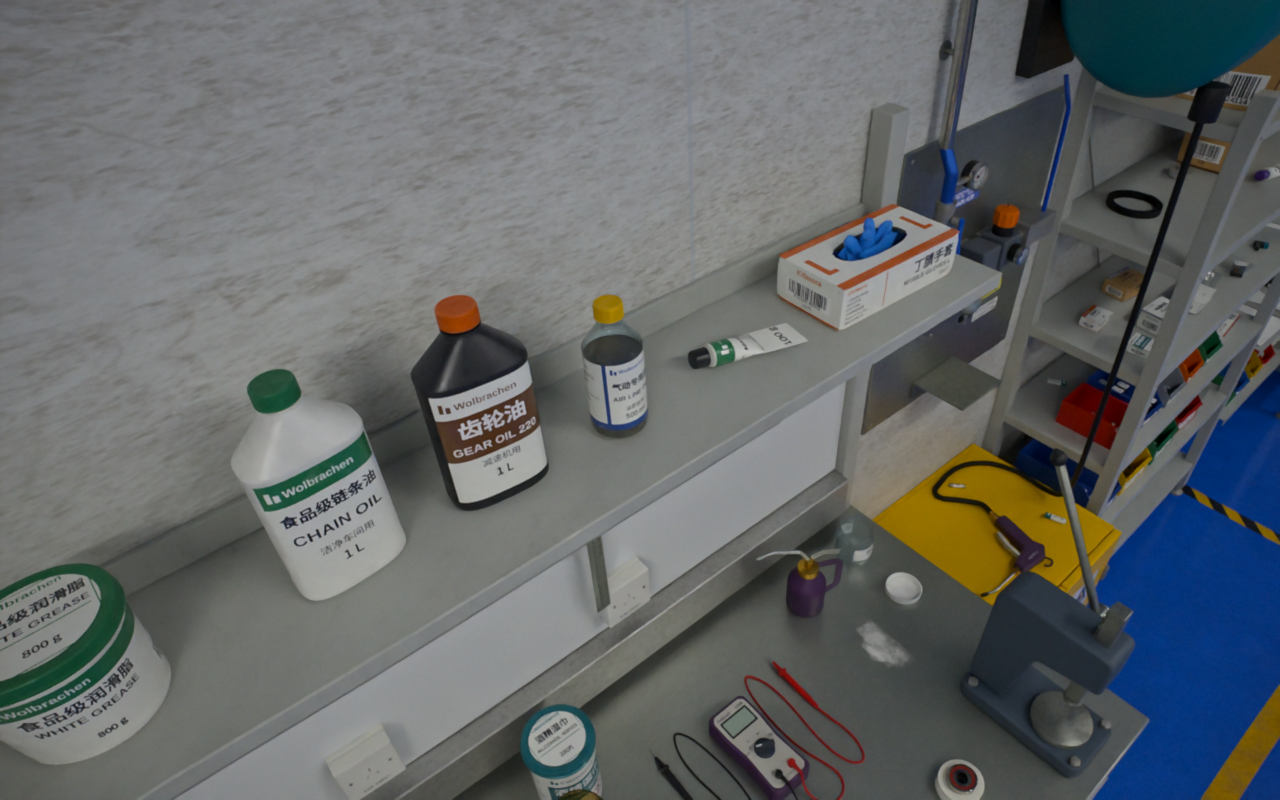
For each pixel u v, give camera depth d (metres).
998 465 2.024
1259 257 2.082
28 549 0.698
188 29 0.592
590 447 0.907
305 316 0.768
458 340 0.729
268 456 0.651
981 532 1.870
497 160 0.819
